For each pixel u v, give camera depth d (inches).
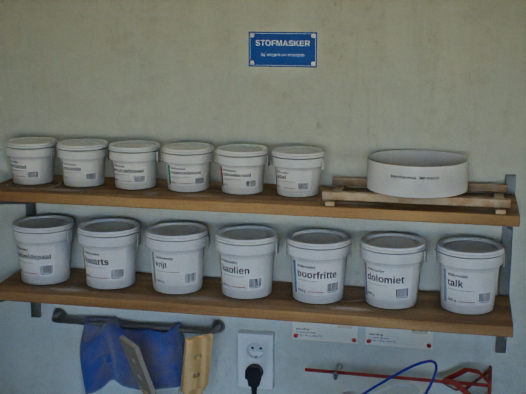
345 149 80.22
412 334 82.27
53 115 85.12
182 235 78.20
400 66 77.83
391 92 78.43
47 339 90.00
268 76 80.30
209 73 81.32
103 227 81.59
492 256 73.27
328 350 84.30
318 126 80.30
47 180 81.54
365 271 76.78
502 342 80.37
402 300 75.67
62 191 78.51
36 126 85.69
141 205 76.24
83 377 86.32
